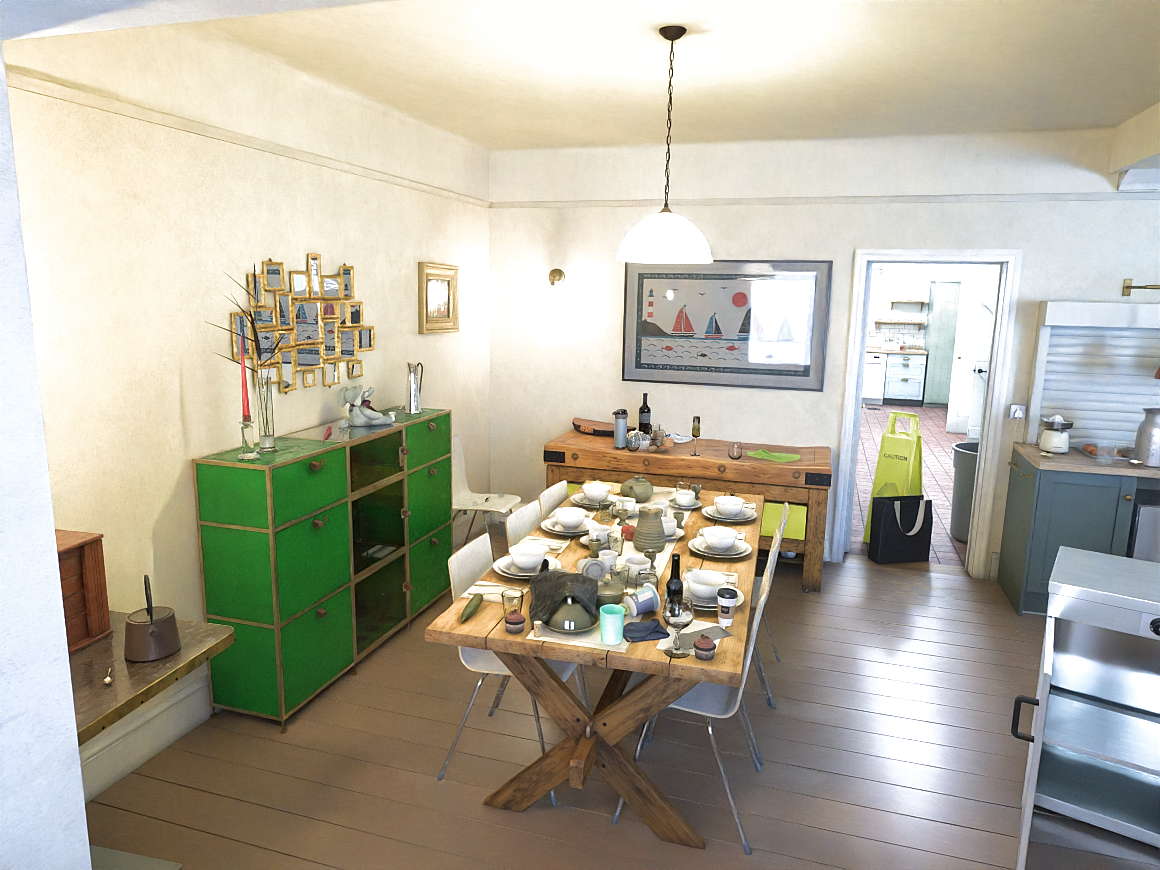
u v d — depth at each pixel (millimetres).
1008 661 3825
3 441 1249
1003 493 4822
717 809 2692
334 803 2685
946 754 3040
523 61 3289
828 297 4904
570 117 4348
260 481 2925
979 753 3051
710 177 5031
